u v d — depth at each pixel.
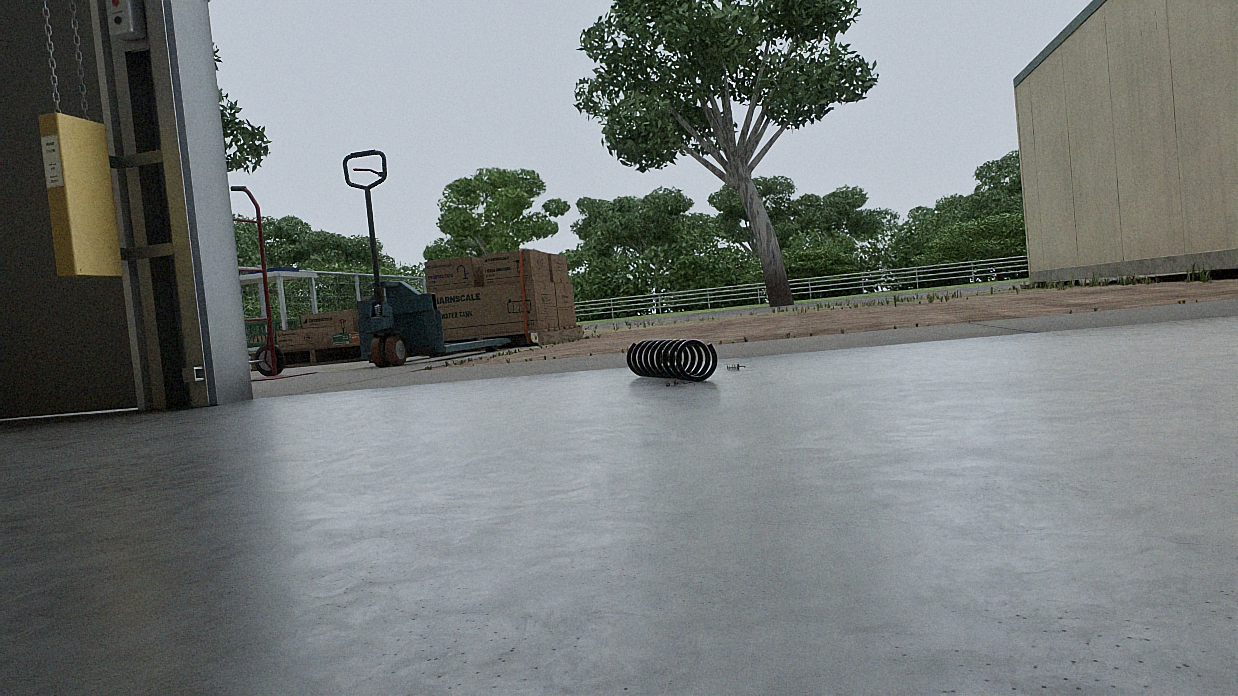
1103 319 2.585
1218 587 0.402
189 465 1.236
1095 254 8.070
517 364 3.428
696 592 0.467
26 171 2.880
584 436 1.132
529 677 0.376
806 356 2.245
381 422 1.593
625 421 1.249
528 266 6.036
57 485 1.160
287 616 0.495
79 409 2.888
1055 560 0.462
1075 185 8.448
